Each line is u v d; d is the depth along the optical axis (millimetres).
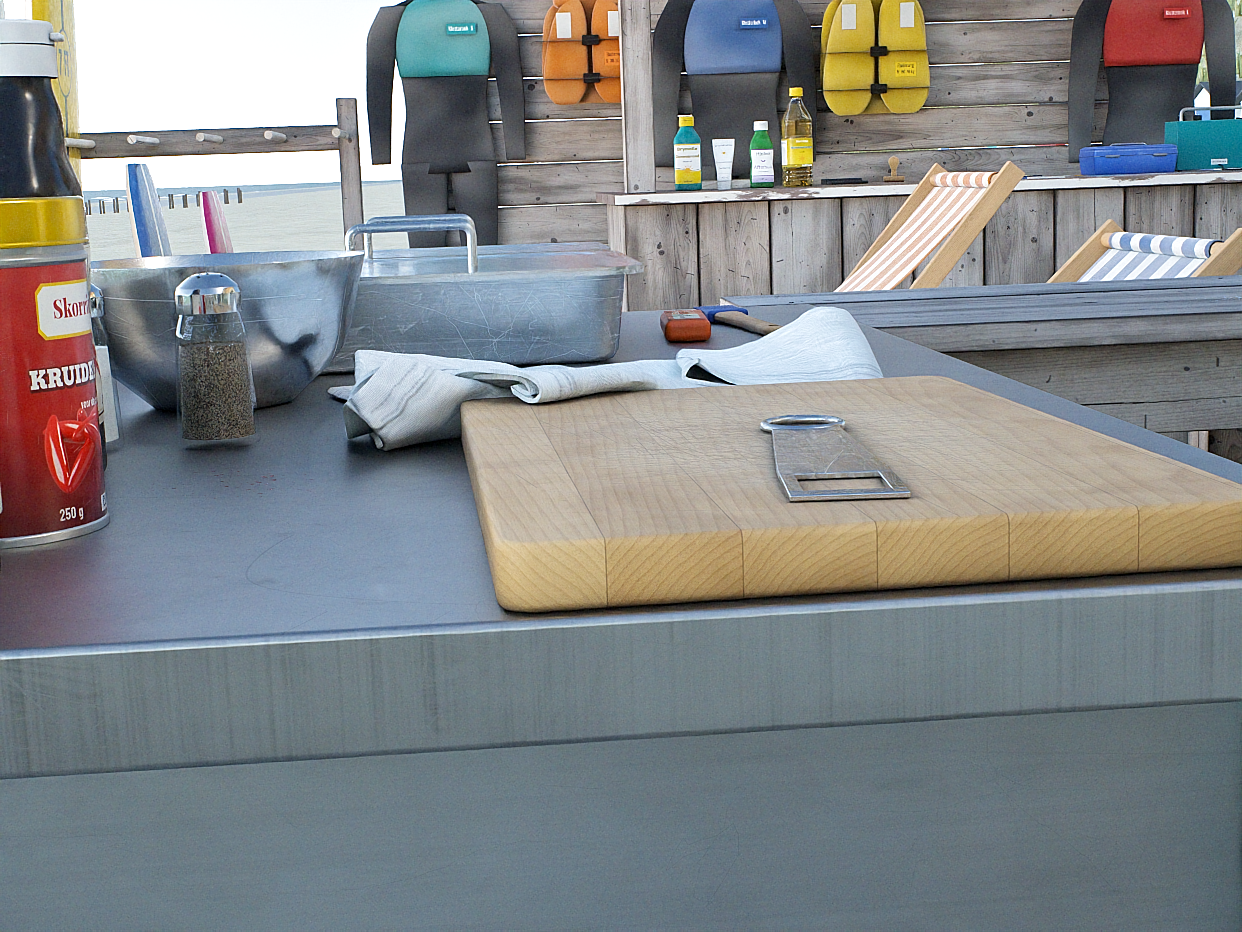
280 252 1141
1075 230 4896
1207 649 546
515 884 596
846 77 6265
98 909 584
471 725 529
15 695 515
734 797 598
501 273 1185
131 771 578
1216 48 6378
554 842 595
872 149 6409
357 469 811
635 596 534
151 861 583
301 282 999
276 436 926
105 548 653
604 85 6199
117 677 517
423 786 587
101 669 516
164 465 843
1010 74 6410
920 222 3562
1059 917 616
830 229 4834
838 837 604
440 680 526
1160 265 2665
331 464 828
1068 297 2035
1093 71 6356
